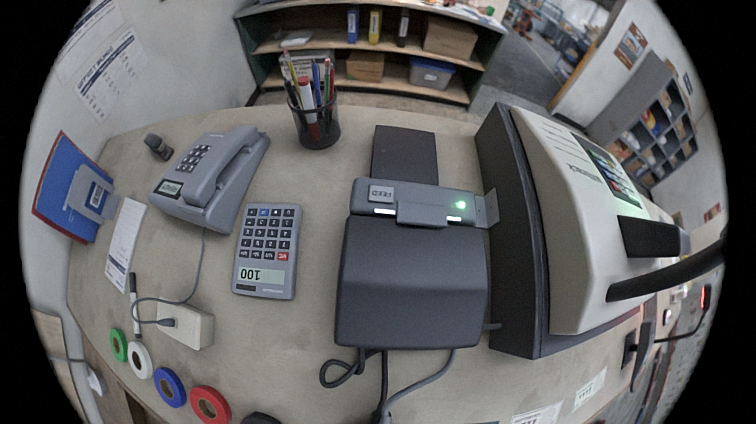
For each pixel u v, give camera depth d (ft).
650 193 5.970
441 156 1.278
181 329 0.678
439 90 5.634
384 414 0.561
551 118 6.496
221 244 1.001
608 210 0.565
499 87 6.728
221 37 3.085
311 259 1.014
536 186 0.804
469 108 5.951
